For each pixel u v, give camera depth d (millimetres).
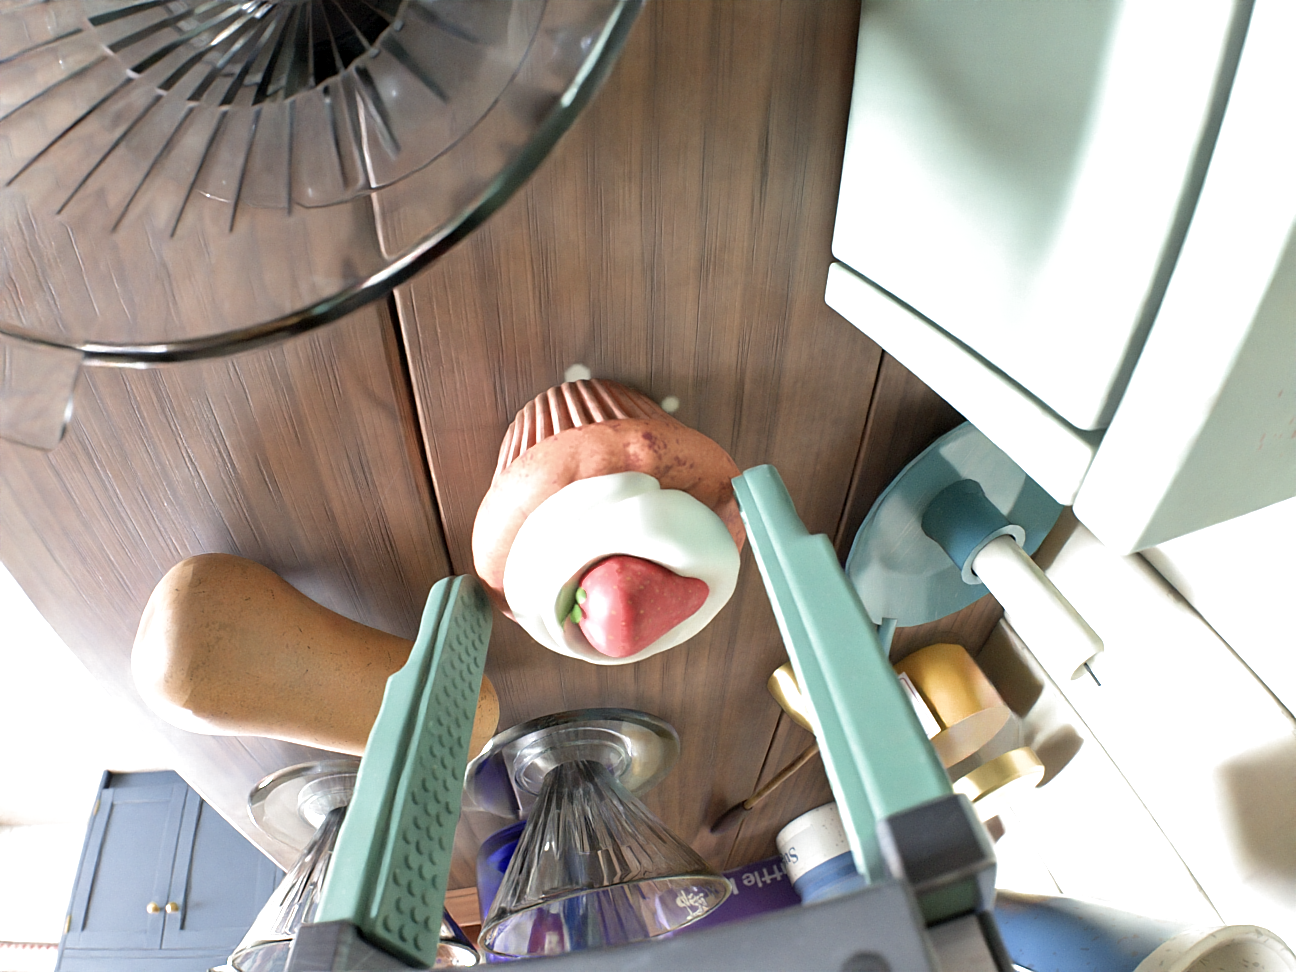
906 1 114
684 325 182
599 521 140
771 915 58
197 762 258
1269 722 178
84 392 145
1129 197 79
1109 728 264
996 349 117
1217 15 55
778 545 123
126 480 165
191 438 164
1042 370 106
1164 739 230
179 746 248
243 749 258
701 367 193
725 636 282
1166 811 227
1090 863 273
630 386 191
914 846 65
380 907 86
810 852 441
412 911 92
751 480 146
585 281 167
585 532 140
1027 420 114
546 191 149
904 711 82
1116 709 259
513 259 158
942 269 128
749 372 198
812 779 423
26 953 1327
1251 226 62
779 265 177
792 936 55
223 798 281
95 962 1118
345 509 193
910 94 123
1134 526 92
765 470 148
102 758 1526
